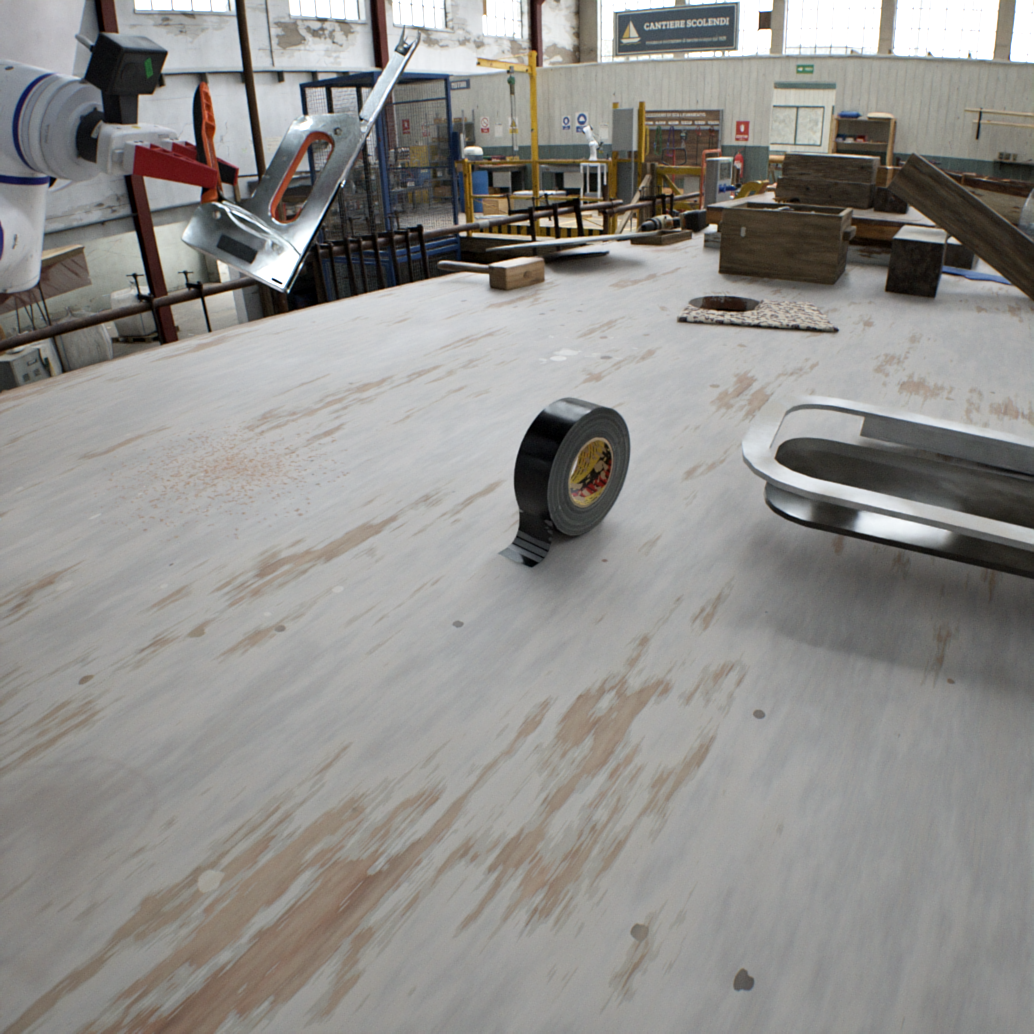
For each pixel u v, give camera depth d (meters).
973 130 9.648
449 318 1.434
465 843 0.380
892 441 0.796
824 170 2.084
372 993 0.305
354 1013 0.296
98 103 0.584
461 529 0.683
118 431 0.957
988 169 9.768
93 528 0.709
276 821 0.393
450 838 0.383
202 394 1.080
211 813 0.397
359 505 0.734
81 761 0.430
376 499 0.744
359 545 0.663
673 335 1.267
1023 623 0.519
